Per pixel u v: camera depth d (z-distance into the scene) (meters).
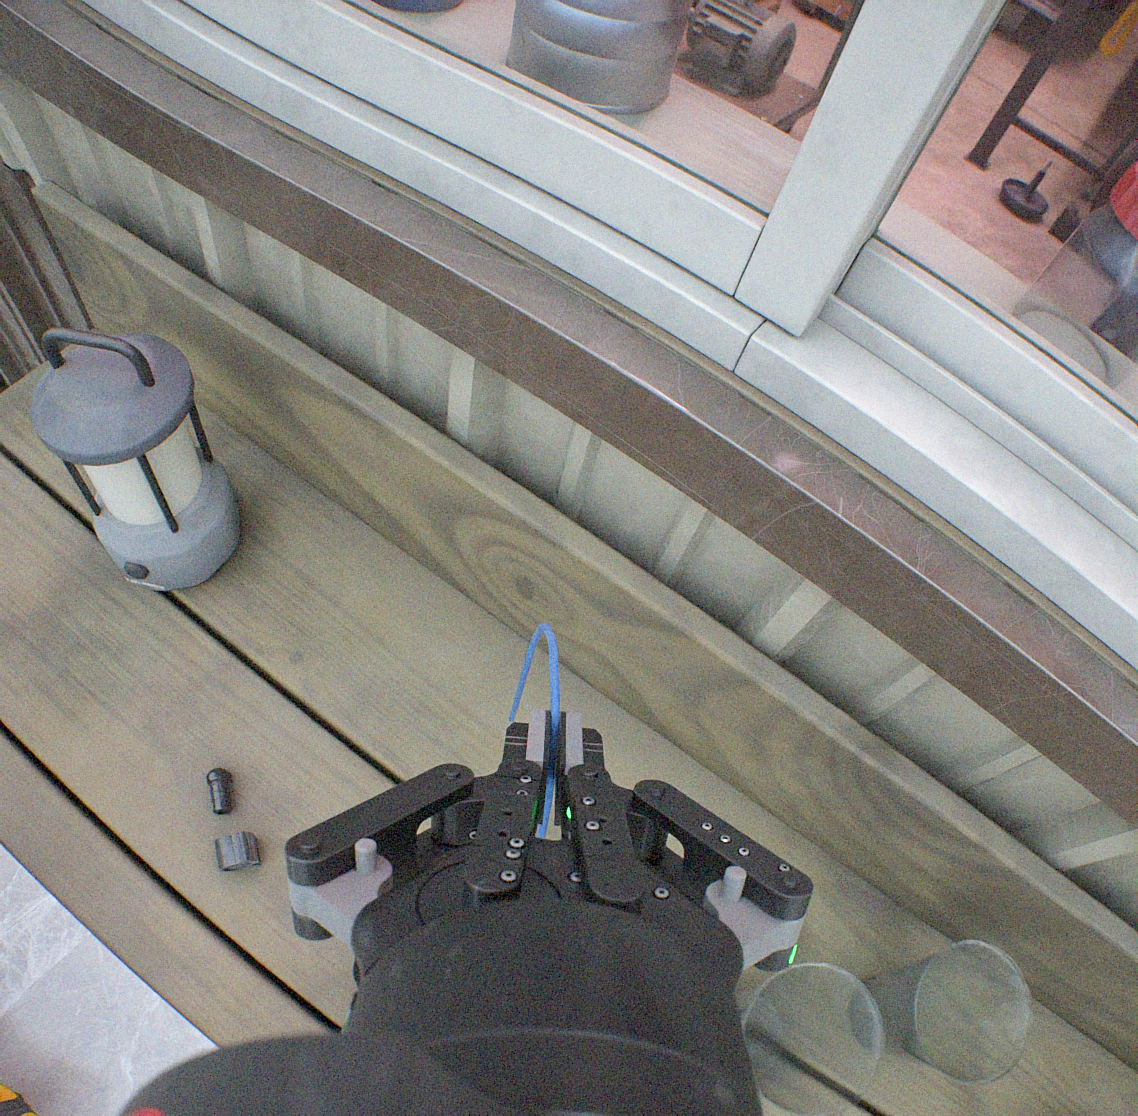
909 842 0.476
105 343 0.364
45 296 0.719
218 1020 0.431
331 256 0.385
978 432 0.339
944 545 0.339
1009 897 0.454
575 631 0.521
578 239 0.340
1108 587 0.319
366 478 0.527
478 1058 0.098
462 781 0.207
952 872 0.473
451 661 0.558
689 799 0.212
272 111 0.371
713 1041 0.113
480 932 0.122
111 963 0.426
